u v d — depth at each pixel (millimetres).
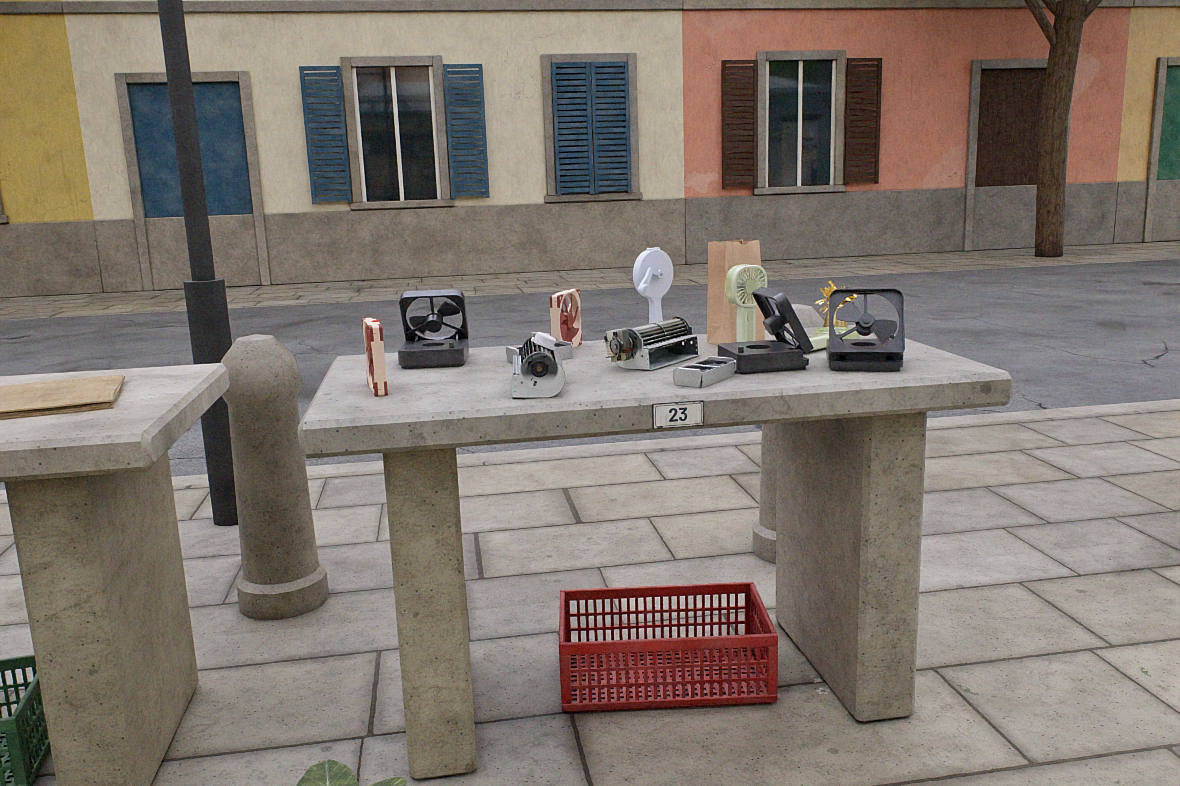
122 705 1860
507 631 2643
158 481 2188
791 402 1861
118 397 1979
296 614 2778
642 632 2611
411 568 1887
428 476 1854
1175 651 2415
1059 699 2217
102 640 1815
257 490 2707
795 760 2021
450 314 2281
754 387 1874
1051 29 11958
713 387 1887
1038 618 2615
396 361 2277
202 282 3352
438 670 1942
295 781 2007
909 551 2065
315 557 2853
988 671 2350
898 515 2042
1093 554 3028
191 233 3342
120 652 1869
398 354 2175
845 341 2097
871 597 2073
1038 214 12543
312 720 2234
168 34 3198
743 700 2221
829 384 1879
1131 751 2013
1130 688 2253
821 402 1871
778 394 1855
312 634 2664
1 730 1944
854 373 1972
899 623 2099
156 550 2138
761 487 3076
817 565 2308
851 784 1936
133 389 2055
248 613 2779
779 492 2540
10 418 1818
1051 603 2701
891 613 2090
